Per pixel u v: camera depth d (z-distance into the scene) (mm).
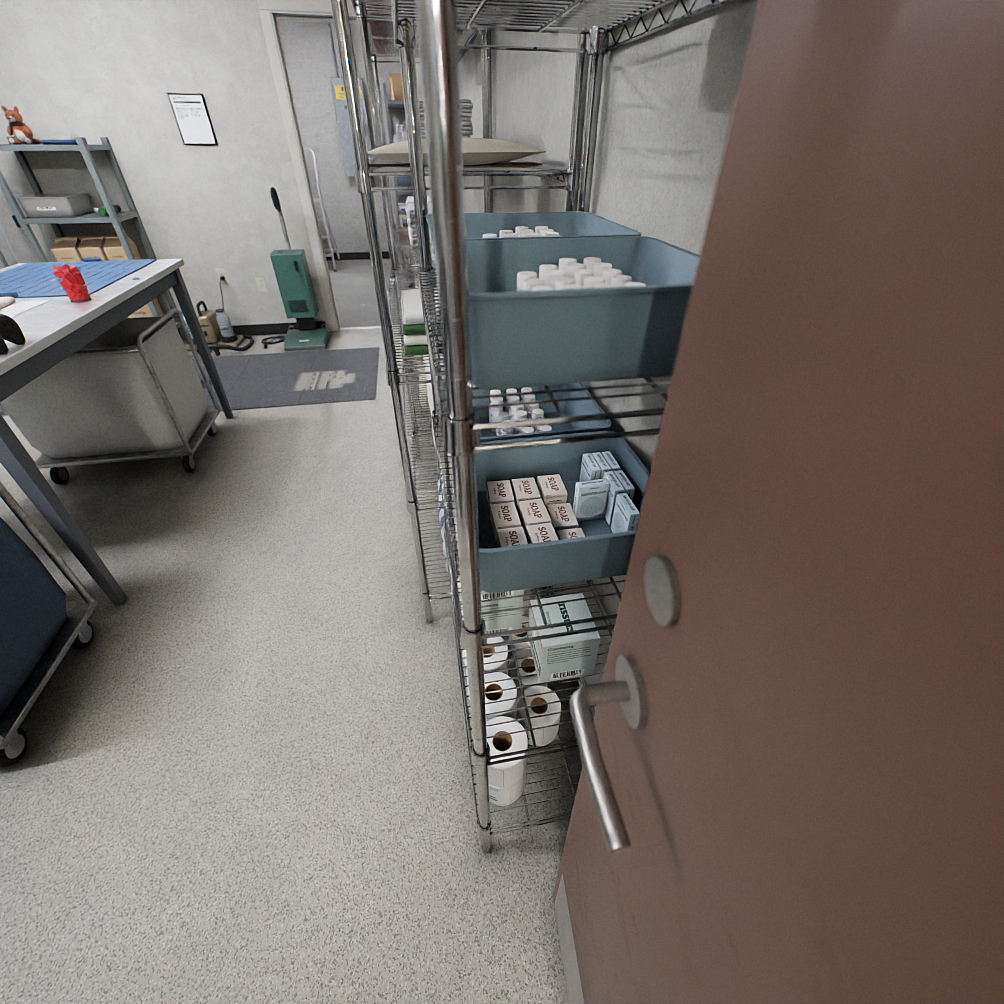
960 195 136
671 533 339
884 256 160
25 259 3565
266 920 1062
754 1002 271
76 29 2938
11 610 1321
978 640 139
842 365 181
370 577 1891
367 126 5833
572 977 885
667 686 364
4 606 1301
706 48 562
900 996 173
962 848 147
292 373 3498
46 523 2142
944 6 137
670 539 342
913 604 158
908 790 165
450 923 1060
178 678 1534
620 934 542
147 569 1919
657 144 690
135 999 964
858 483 177
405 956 1017
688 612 321
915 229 149
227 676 1541
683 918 363
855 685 185
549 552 645
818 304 190
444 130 309
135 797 1258
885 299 161
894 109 153
